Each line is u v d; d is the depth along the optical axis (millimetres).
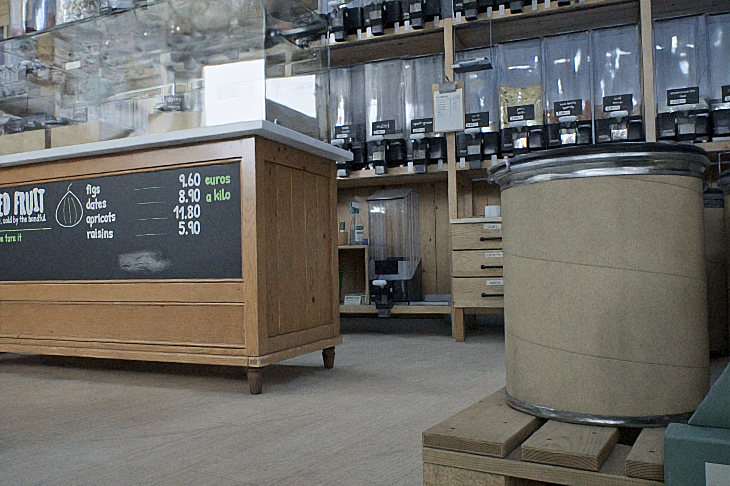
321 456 1252
